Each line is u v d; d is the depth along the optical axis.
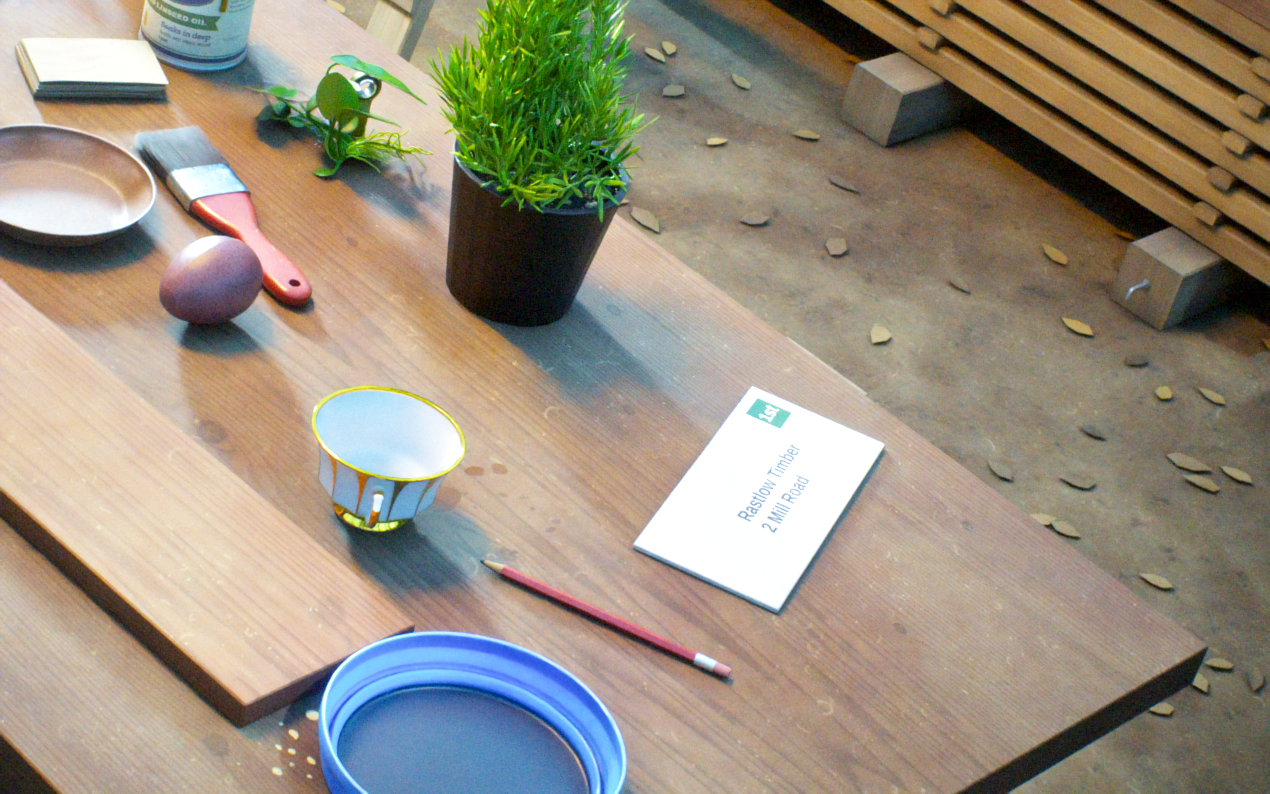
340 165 2.275
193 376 1.995
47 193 2.136
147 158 2.211
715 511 1.997
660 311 2.206
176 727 1.700
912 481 2.093
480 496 1.957
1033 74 4.120
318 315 2.093
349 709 1.732
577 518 1.962
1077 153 4.099
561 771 1.740
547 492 1.978
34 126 2.170
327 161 2.276
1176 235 3.999
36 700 1.691
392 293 2.140
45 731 1.671
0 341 1.944
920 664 1.916
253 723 1.718
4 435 1.860
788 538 1.991
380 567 1.868
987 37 4.163
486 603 1.863
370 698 1.751
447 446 1.907
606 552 1.938
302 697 1.744
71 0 2.395
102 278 2.068
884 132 4.206
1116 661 1.969
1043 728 1.889
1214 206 3.962
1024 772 1.881
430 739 1.734
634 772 1.760
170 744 1.687
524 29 2.056
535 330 2.143
